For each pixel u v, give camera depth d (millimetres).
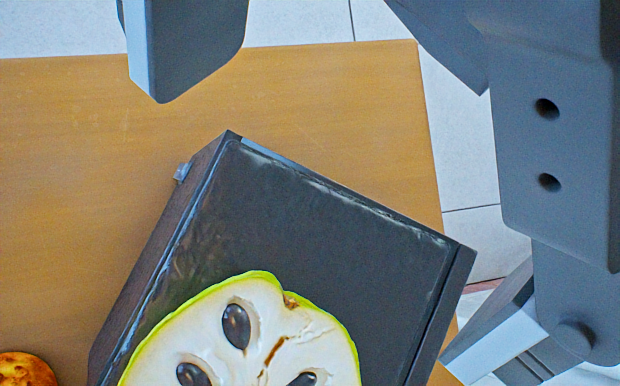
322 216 370
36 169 458
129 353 333
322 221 369
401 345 379
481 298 1256
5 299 446
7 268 448
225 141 357
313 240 367
